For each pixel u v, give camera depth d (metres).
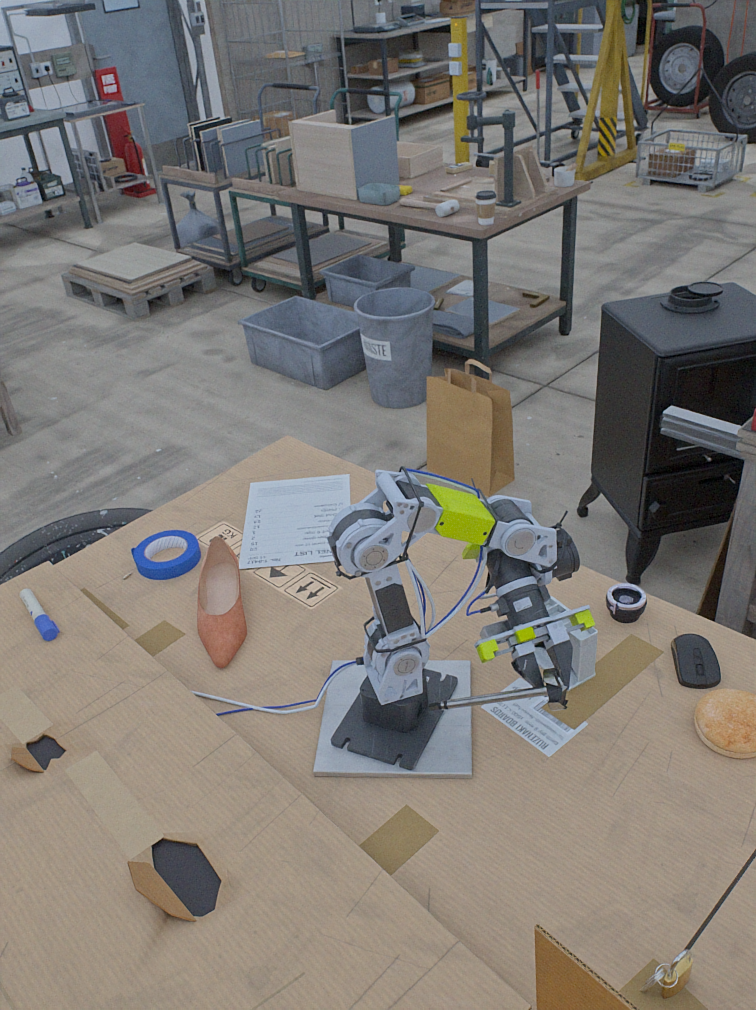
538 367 4.214
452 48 6.322
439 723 1.260
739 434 1.860
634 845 1.089
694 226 5.724
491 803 1.156
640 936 0.994
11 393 4.466
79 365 4.687
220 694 1.361
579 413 3.812
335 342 4.099
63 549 2.338
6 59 6.402
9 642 1.425
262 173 5.303
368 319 3.738
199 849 1.083
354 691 1.326
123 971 0.957
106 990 0.942
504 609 1.171
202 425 4.008
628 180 6.738
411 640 1.164
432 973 0.928
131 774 1.181
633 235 5.677
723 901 1.019
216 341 4.803
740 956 0.967
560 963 0.786
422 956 0.944
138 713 1.271
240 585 1.580
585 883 1.052
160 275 5.245
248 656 1.426
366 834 1.133
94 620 1.452
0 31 6.884
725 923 0.998
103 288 5.248
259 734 1.287
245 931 0.984
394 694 1.207
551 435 3.677
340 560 1.072
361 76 8.757
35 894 1.044
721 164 6.409
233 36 7.884
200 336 4.880
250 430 3.931
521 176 3.853
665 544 3.011
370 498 1.105
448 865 1.087
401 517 1.045
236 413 4.079
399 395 3.937
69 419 4.170
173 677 1.321
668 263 5.212
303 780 1.212
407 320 3.714
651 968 0.963
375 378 3.935
